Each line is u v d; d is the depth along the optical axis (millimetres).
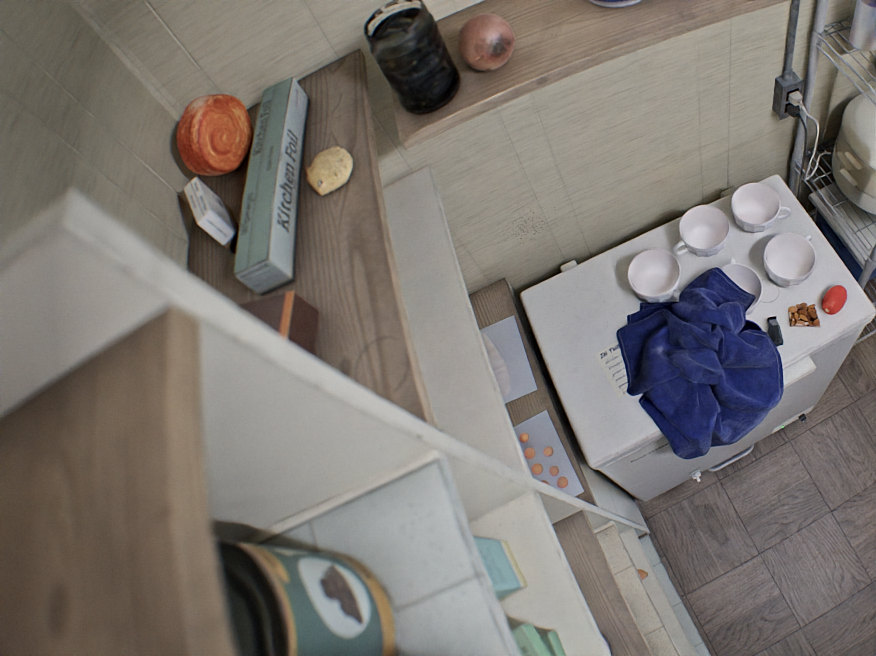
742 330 1187
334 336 468
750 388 1143
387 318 477
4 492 129
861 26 1064
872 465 1950
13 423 143
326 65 671
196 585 128
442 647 345
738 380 1142
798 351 1189
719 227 1310
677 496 1913
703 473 1952
